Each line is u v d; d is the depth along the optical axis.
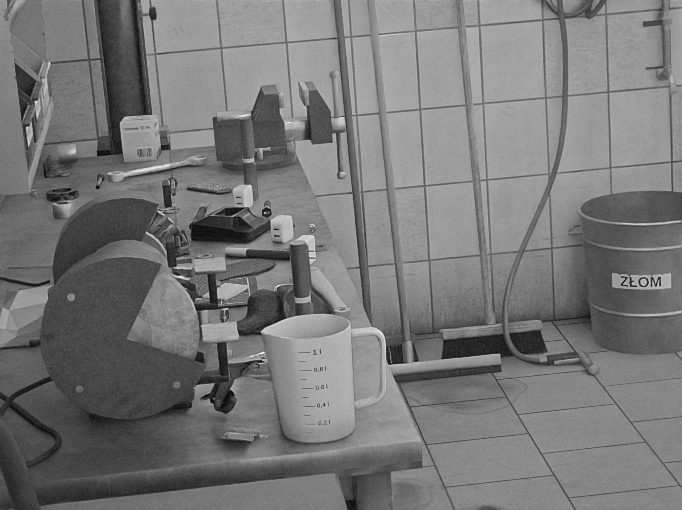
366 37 5.240
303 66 5.241
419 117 5.325
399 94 5.298
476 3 5.251
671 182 5.475
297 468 2.280
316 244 3.300
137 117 4.196
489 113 5.346
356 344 2.699
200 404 2.487
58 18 5.119
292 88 5.255
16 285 3.172
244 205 3.598
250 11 5.178
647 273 5.083
